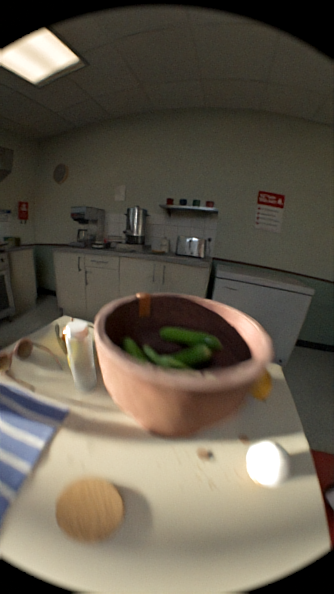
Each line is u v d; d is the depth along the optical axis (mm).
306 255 1691
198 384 176
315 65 520
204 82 1073
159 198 1985
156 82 1133
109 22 462
